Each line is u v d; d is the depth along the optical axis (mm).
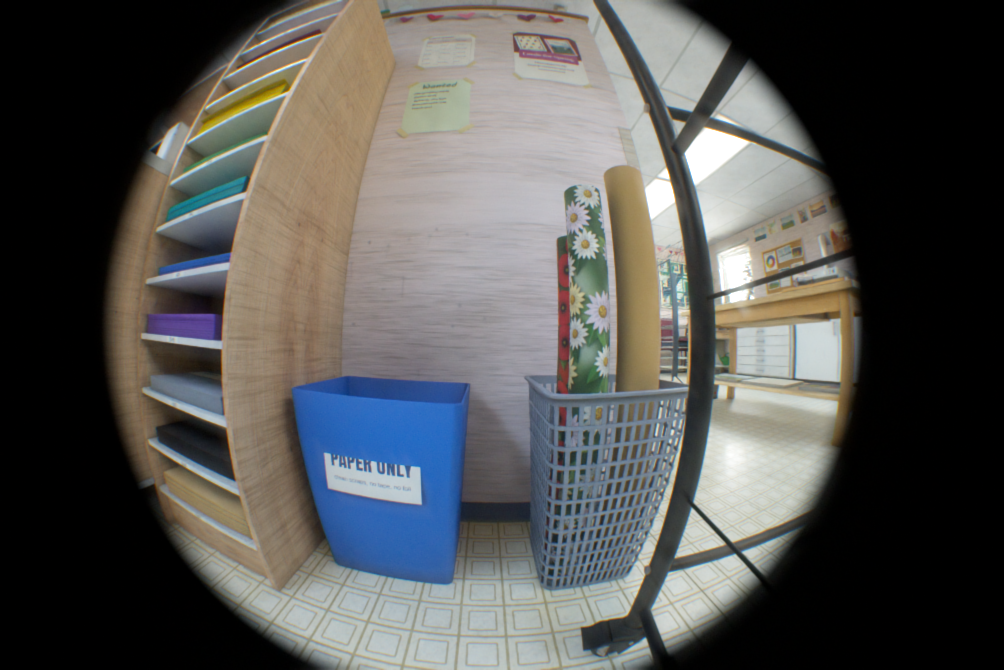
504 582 415
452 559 407
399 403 403
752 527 376
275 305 419
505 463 678
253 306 359
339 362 679
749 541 187
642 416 411
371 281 709
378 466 402
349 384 636
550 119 738
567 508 416
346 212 664
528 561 483
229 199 319
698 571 322
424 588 386
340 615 270
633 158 726
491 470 677
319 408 404
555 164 726
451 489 403
